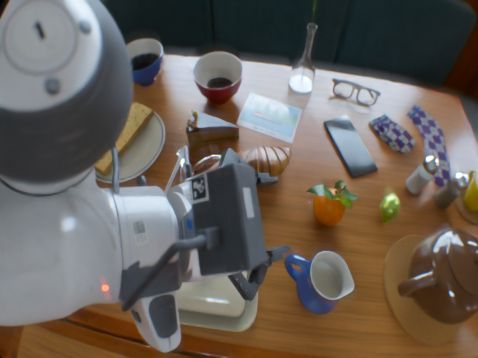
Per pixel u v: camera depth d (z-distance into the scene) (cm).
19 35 8.5
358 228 48.5
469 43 101.6
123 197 20.2
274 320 40.9
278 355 38.5
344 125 59.9
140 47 66.9
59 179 11.6
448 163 55.9
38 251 14.7
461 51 99.2
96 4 12.0
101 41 11.3
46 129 9.9
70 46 10.0
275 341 39.4
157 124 58.5
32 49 8.9
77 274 16.4
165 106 63.7
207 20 110.3
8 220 14.2
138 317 21.0
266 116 62.1
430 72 110.2
